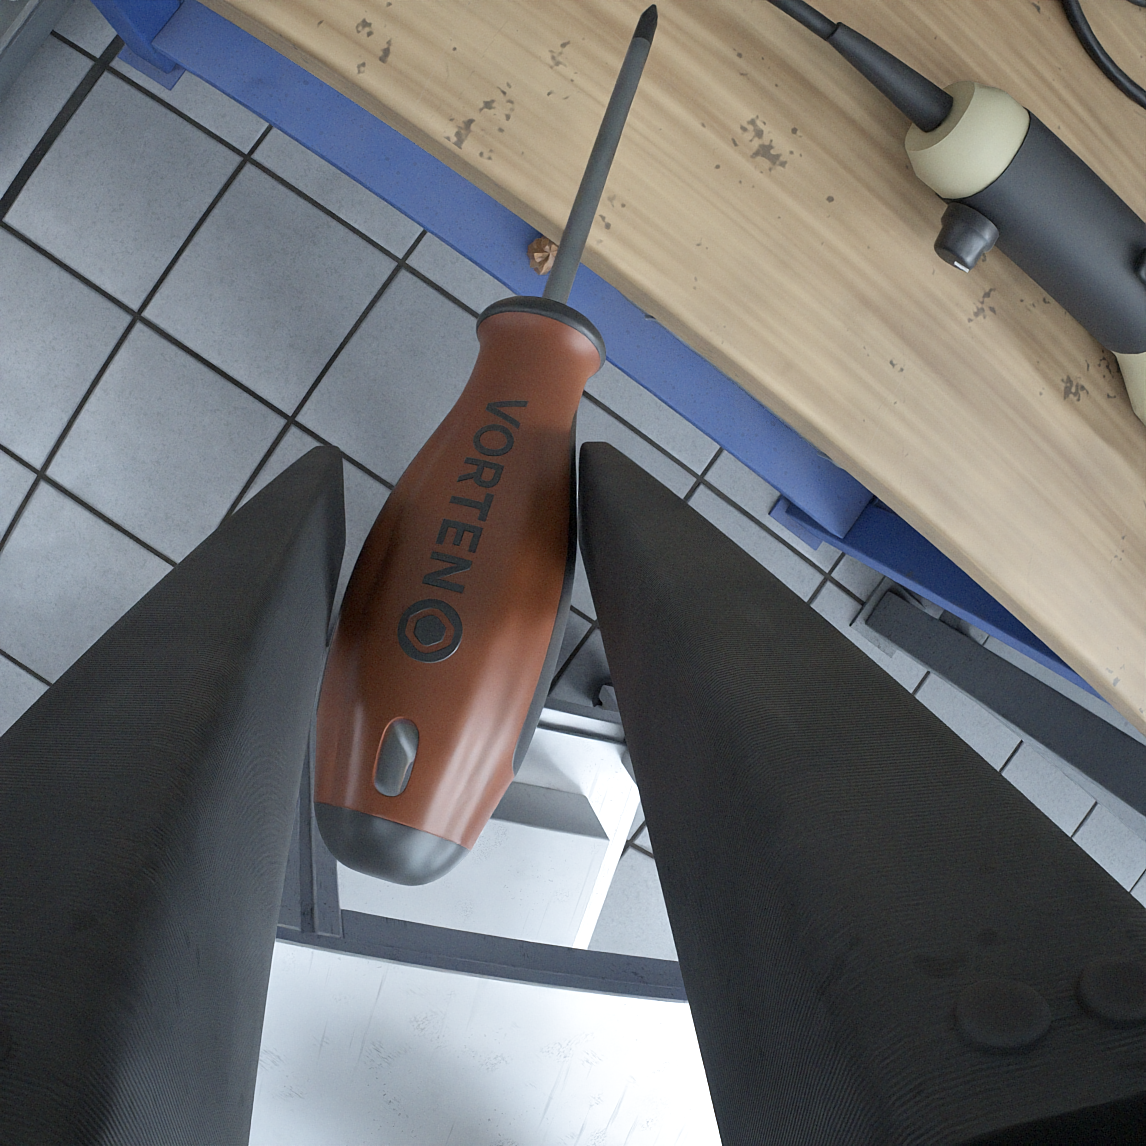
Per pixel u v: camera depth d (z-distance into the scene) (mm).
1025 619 464
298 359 1142
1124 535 441
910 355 400
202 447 1143
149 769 63
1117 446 429
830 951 51
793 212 378
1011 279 401
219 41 898
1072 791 1498
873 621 1330
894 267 390
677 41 355
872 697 75
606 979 656
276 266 1113
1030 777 1472
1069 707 972
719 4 354
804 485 1119
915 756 66
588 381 1211
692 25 354
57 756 64
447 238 989
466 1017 621
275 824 89
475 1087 635
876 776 64
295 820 732
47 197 1040
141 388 1114
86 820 57
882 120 376
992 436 415
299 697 106
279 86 922
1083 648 449
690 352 1062
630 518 117
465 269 1155
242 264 1105
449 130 348
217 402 1135
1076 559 438
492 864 1050
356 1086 619
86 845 55
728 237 376
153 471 1138
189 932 58
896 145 379
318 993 598
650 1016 646
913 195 385
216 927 65
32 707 71
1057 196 334
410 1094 628
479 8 339
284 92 924
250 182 1085
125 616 88
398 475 1195
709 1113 678
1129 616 451
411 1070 623
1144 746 866
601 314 1036
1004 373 410
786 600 93
